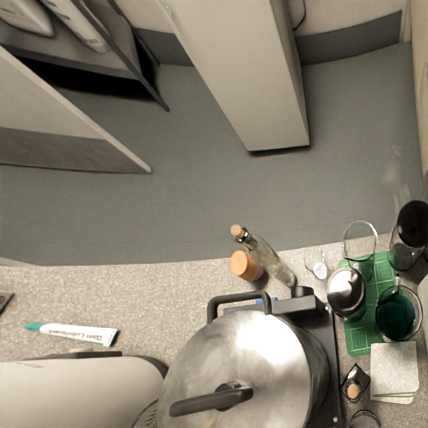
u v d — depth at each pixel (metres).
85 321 0.470
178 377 0.260
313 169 1.513
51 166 1.521
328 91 1.577
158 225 1.491
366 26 1.505
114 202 1.513
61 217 1.503
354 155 1.514
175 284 0.475
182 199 1.511
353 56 1.597
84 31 1.400
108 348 0.462
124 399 0.372
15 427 0.300
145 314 0.469
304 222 1.466
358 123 1.542
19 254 1.477
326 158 1.520
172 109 1.585
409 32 1.555
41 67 1.610
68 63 1.464
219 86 1.215
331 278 0.333
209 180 1.524
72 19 1.374
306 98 1.577
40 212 1.507
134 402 0.382
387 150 1.508
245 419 0.242
